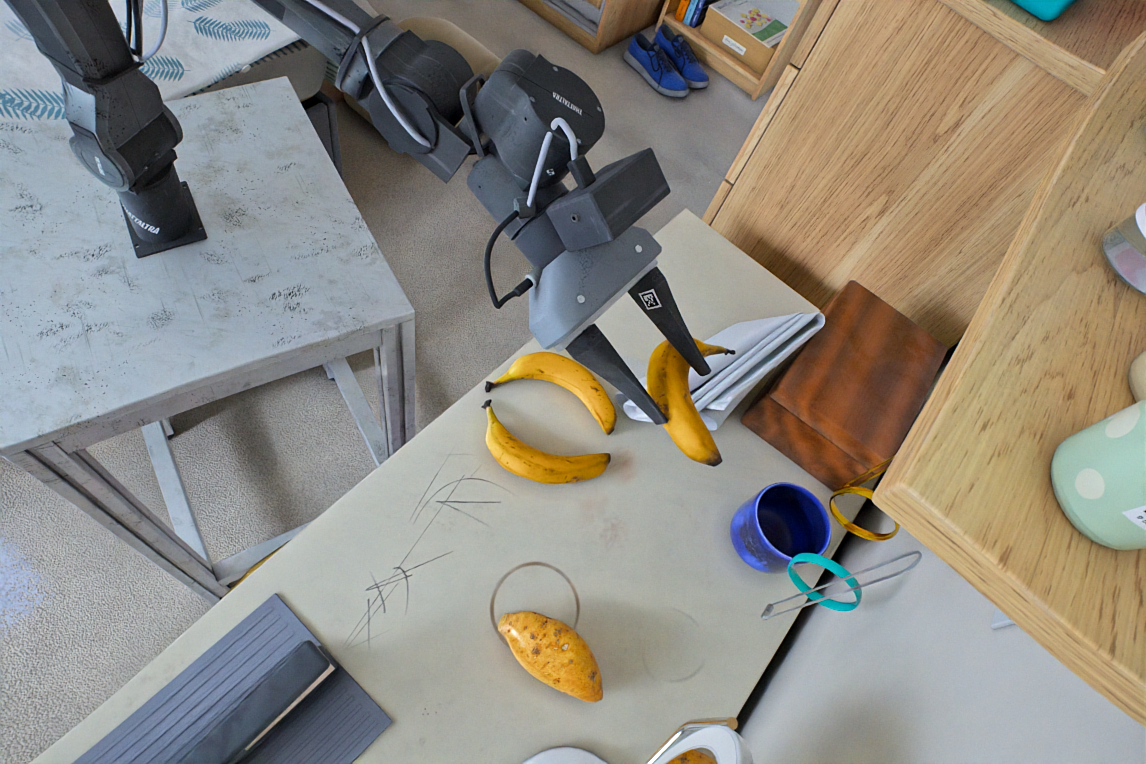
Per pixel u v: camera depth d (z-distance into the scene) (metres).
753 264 0.927
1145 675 0.218
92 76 0.504
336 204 0.767
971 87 0.708
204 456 1.361
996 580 0.229
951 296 0.893
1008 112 0.699
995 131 0.721
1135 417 0.218
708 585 0.682
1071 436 0.251
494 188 0.439
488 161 0.433
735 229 1.059
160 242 0.683
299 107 0.829
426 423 1.511
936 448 0.244
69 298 0.635
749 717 0.640
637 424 0.755
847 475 0.736
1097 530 0.232
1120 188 0.379
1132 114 0.429
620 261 0.464
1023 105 0.684
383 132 0.435
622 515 0.696
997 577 0.228
